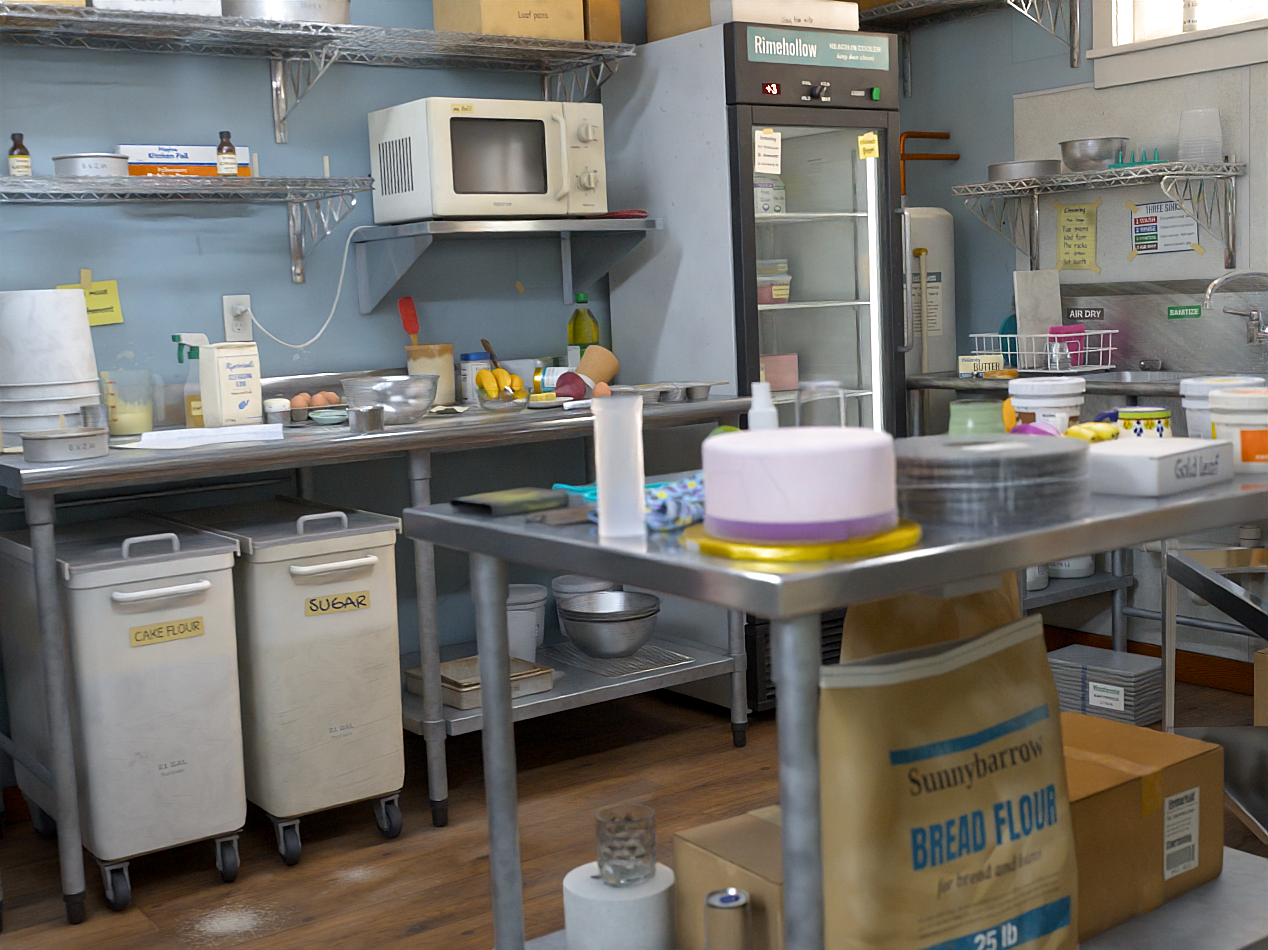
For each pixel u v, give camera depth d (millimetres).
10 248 3538
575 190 3925
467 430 3372
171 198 3745
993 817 1806
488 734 2069
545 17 3947
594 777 3777
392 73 4061
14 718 3451
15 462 2969
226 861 3164
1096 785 2102
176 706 3068
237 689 3151
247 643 3239
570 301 4416
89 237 3638
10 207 3531
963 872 1783
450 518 1958
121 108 3661
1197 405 2263
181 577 3053
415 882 3147
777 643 1550
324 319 3997
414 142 3758
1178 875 2203
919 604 2364
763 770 3773
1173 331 4269
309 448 3160
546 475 4427
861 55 4157
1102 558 4600
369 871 3219
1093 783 2111
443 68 4146
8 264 3537
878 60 4194
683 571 1565
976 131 4826
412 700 3645
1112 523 1729
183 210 3764
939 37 4909
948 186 4943
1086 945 2066
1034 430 2202
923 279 4573
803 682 1545
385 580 3315
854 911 1742
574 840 3348
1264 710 3628
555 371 4079
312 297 3974
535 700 3595
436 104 3680
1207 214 4081
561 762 3910
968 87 4834
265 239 3890
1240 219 4121
